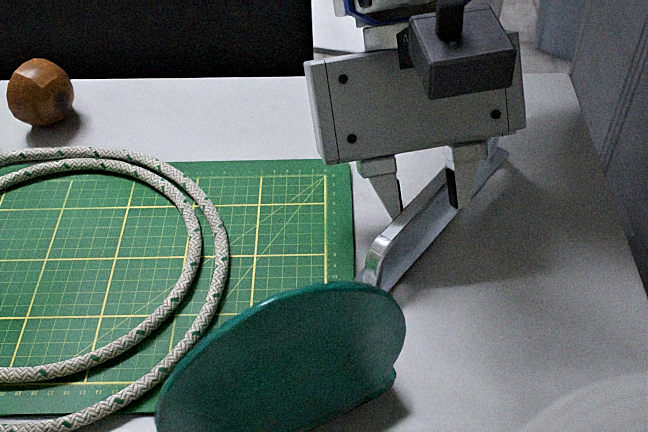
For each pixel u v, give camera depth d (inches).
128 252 20.66
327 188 22.19
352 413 17.28
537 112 24.57
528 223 21.20
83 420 16.90
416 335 18.70
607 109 54.00
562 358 18.14
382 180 19.29
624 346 18.32
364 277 19.48
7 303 19.56
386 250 18.73
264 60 27.52
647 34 46.81
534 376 17.82
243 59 27.50
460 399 17.45
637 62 48.42
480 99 18.53
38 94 23.22
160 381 17.69
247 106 25.19
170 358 17.84
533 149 23.34
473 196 21.99
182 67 27.70
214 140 24.03
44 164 22.70
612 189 53.01
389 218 21.47
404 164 23.02
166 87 26.04
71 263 20.44
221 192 22.19
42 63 23.65
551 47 75.18
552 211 21.50
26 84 23.14
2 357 18.42
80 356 17.97
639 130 48.17
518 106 18.66
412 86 18.29
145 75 27.91
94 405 17.05
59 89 23.62
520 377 17.81
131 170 22.47
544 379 17.75
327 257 20.35
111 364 18.19
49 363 18.26
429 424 17.04
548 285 19.67
